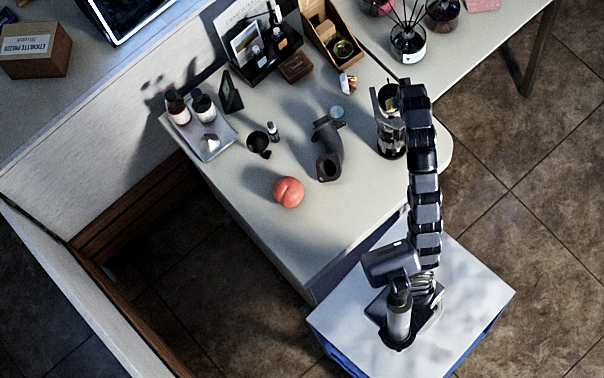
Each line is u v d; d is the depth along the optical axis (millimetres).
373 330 2098
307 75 2322
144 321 2691
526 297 2799
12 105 2091
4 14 2183
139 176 2590
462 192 2953
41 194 2251
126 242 2845
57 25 2030
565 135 2989
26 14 2190
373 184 2190
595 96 3031
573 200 2901
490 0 2336
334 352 2652
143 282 2955
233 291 2911
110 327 2071
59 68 2057
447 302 2103
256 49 2203
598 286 2784
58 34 2040
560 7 3178
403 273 1416
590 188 2910
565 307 2772
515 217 2901
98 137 2251
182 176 2775
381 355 2073
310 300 2626
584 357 2705
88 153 2275
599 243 2837
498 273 2838
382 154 2195
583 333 2734
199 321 2885
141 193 2654
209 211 3024
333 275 2359
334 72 2317
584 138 2978
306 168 2225
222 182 2235
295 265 2135
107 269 2985
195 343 2859
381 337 1899
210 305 2901
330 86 2303
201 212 3026
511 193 2934
